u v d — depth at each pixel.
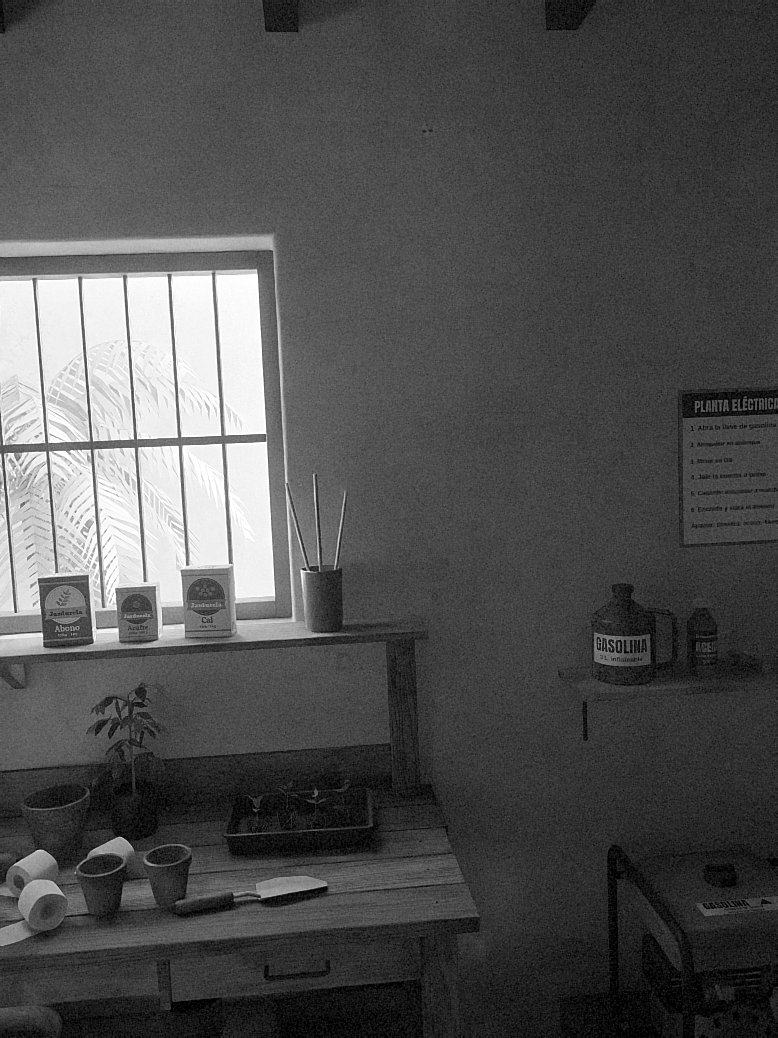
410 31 2.248
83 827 2.105
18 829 2.247
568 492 2.392
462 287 2.318
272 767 2.367
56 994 1.751
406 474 2.350
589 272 2.342
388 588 2.374
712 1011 2.006
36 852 1.948
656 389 2.387
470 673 2.414
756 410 2.405
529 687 2.432
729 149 2.344
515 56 2.276
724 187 2.353
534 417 2.365
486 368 2.342
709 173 2.346
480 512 2.376
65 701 2.328
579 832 2.483
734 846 2.515
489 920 2.484
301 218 2.267
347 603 2.368
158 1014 2.383
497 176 2.299
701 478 2.409
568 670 2.405
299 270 2.278
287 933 1.731
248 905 1.837
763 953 2.016
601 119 2.309
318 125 2.250
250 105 2.231
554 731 2.450
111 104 2.203
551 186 2.314
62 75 2.187
